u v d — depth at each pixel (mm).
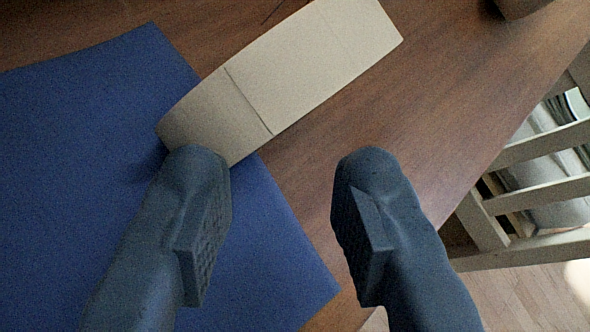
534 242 987
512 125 417
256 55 160
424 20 390
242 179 258
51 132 213
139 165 230
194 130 174
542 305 1582
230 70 161
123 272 117
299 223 269
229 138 169
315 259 268
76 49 230
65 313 196
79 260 205
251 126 165
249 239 250
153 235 126
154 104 242
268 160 271
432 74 376
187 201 136
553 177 918
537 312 1558
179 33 263
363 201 138
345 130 309
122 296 111
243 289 241
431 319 109
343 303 271
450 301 113
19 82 211
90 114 224
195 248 123
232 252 243
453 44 403
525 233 1031
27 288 192
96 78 230
